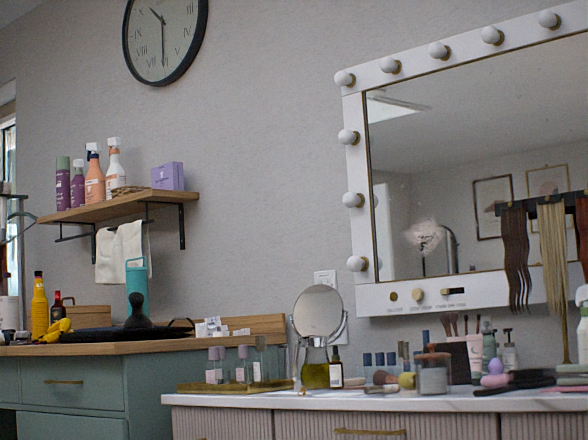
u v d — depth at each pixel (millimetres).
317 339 2232
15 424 3324
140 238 3065
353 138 2530
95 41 3626
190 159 3151
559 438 1551
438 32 2428
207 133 3092
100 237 3223
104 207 3160
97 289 3526
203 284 3071
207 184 3080
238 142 2978
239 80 2990
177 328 2503
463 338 2177
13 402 2777
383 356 2369
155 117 3307
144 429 2358
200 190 3104
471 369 1973
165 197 3015
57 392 2586
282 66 2849
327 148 2699
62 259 3722
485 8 2322
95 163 3372
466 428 1690
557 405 1543
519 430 1607
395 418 1814
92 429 2414
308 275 2730
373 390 1902
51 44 3882
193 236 3120
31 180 3940
